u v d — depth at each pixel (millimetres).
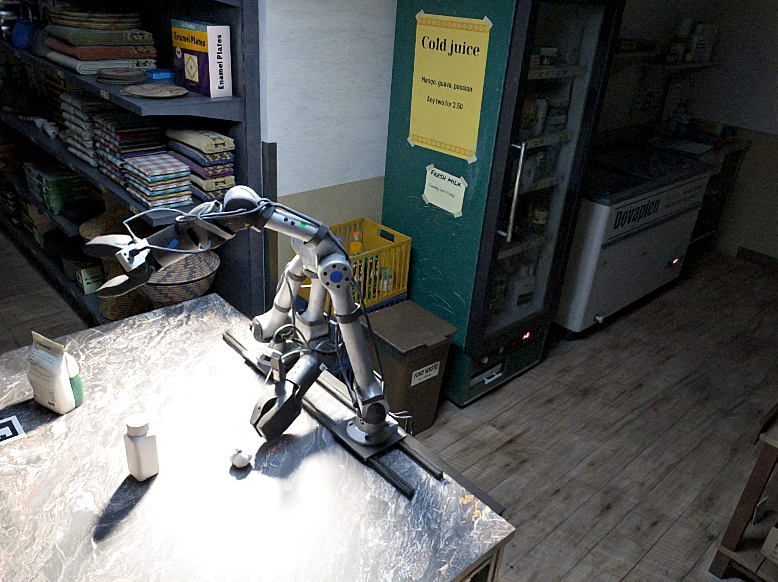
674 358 3445
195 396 1644
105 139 2534
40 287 3623
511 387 3089
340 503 1356
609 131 4165
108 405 1586
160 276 2528
